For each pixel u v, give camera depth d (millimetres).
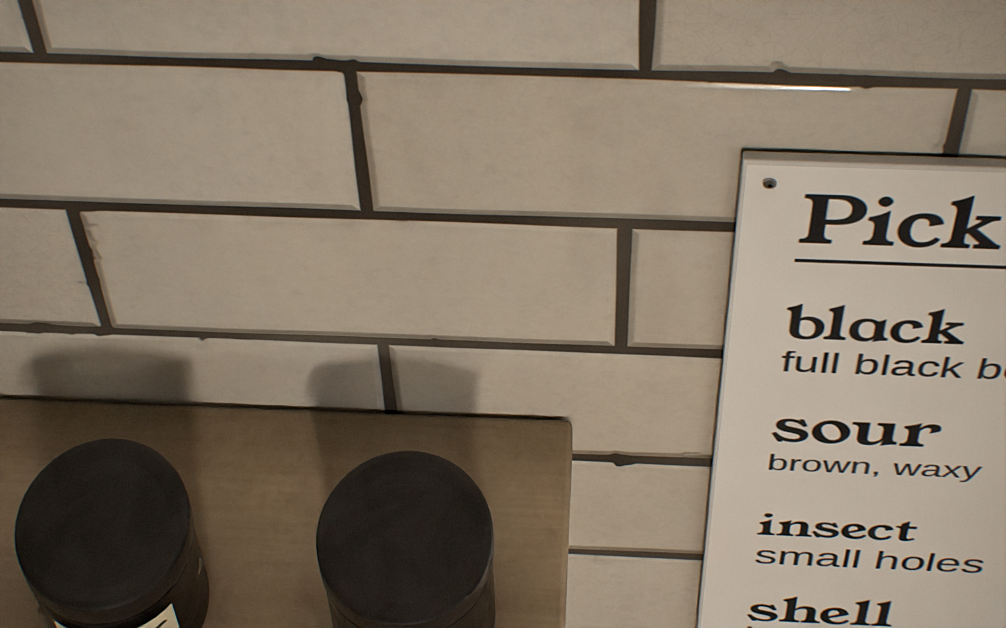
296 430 1004
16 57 830
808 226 866
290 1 795
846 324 918
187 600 923
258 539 974
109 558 895
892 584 1093
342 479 910
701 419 998
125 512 907
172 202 896
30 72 837
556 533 970
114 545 899
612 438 1017
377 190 880
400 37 806
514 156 856
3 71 837
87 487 914
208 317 961
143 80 836
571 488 1056
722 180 859
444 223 894
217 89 837
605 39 799
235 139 860
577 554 1107
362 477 910
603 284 920
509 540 969
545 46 804
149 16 806
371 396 1003
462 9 791
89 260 933
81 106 851
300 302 947
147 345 982
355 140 856
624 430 1010
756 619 1133
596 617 1160
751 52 799
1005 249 869
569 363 969
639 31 794
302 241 911
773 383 957
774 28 788
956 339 921
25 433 1010
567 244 900
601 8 786
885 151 838
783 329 924
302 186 881
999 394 951
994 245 867
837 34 788
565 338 954
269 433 1004
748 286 901
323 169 872
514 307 938
